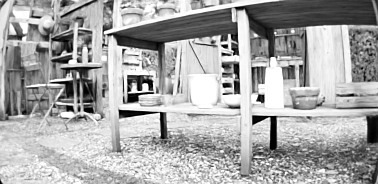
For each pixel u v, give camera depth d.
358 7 0.963
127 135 2.183
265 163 1.314
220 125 2.630
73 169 1.211
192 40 3.315
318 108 1.136
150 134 2.251
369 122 1.377
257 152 1.546
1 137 1.691
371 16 1.055
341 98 1.020
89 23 3.553
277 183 1.017
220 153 1.553
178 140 1.997
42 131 2.272
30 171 1.065
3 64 2.632
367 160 1.065
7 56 3.376
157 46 2.058
